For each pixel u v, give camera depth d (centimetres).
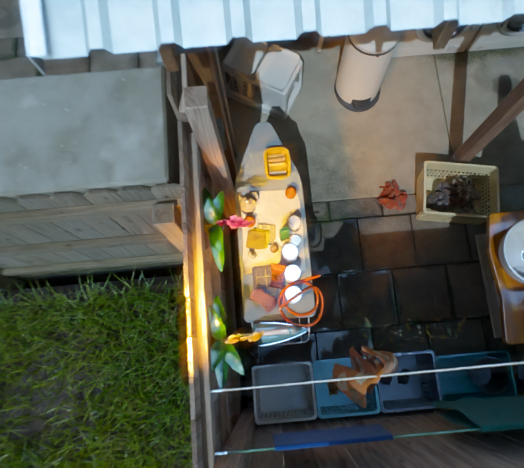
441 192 328.3
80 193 185.1
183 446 275.6
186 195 177.9
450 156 349.6
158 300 289.3
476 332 320.7
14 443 278.4
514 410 187.5
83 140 183.4
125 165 180.9
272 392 312.2
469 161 348.6
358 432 177.1
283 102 330.4
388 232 336.8
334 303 325.7
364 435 171.5
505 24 324.2
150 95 187.5
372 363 215.5
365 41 292.8
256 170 254.6
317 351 319.0
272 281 234.5
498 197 315.0
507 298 246.1
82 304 296.7
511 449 182.9
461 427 231.9
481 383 304.1
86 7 125.7
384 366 175.8
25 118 185.6
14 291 303.6
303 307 237.9
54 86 188.7
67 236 237.9
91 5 125.7
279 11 129.4
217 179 236.4
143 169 180.5
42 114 186.0
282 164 253.1
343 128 355.2
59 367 288.0
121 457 276.4
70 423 268.7
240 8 126.6
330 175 346.8
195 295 177.6
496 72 365.0
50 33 128.6
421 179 345.1
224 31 129.6
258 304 238.3
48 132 184.2
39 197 181.0
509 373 289.3
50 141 183.3
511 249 249.5
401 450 196.9
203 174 235.7
